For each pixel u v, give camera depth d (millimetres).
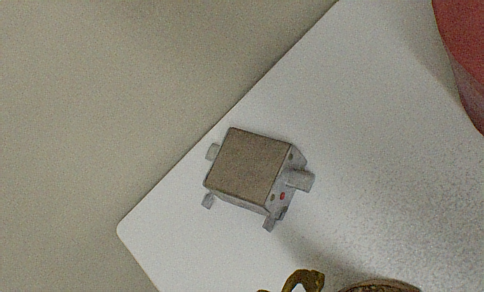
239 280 448
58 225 489
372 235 424
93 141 460
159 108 480
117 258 554
